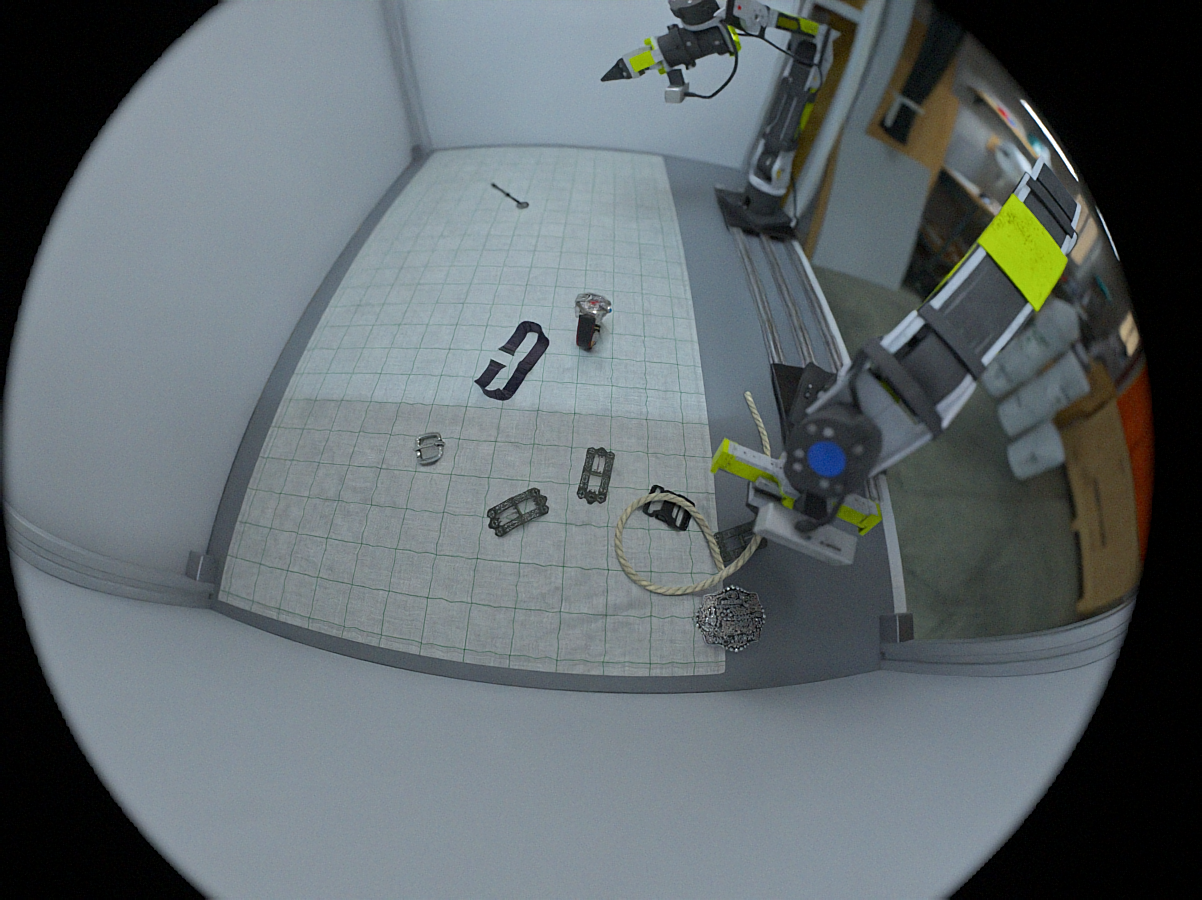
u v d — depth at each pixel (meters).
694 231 0.700
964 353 0.161
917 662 0.303
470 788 0.142
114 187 0.120
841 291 1.811
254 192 0.377
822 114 1.444
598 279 0.615
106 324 0.191
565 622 0.390
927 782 0.091
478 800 0.132
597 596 0.402
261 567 0.391
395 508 0.435
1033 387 1.212
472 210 0.707
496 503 0.443
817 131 1.546
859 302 1.787
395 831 0.093
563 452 0.475
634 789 0.154
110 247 0.160
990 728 0.105
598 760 0.192
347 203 0.627
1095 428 0.973
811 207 1.901
